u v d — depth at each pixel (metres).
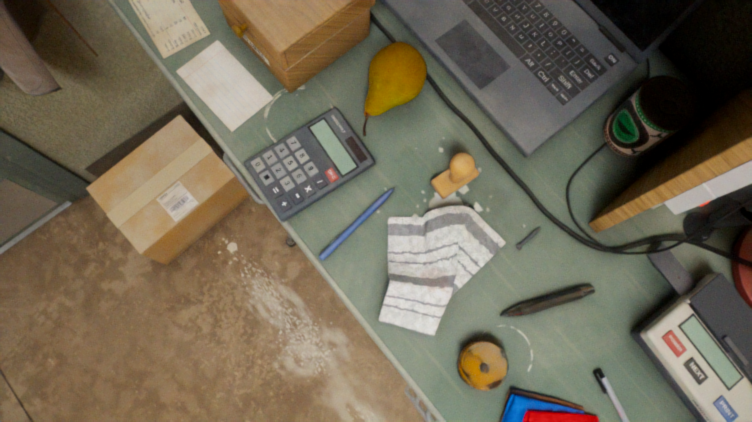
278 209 0.661
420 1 0.742
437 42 0.726
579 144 0.715
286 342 1.359
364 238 0.671
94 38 1.031
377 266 0.662
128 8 0.739
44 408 1.293
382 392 1.338
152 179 1.268
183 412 1.306
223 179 1.276
